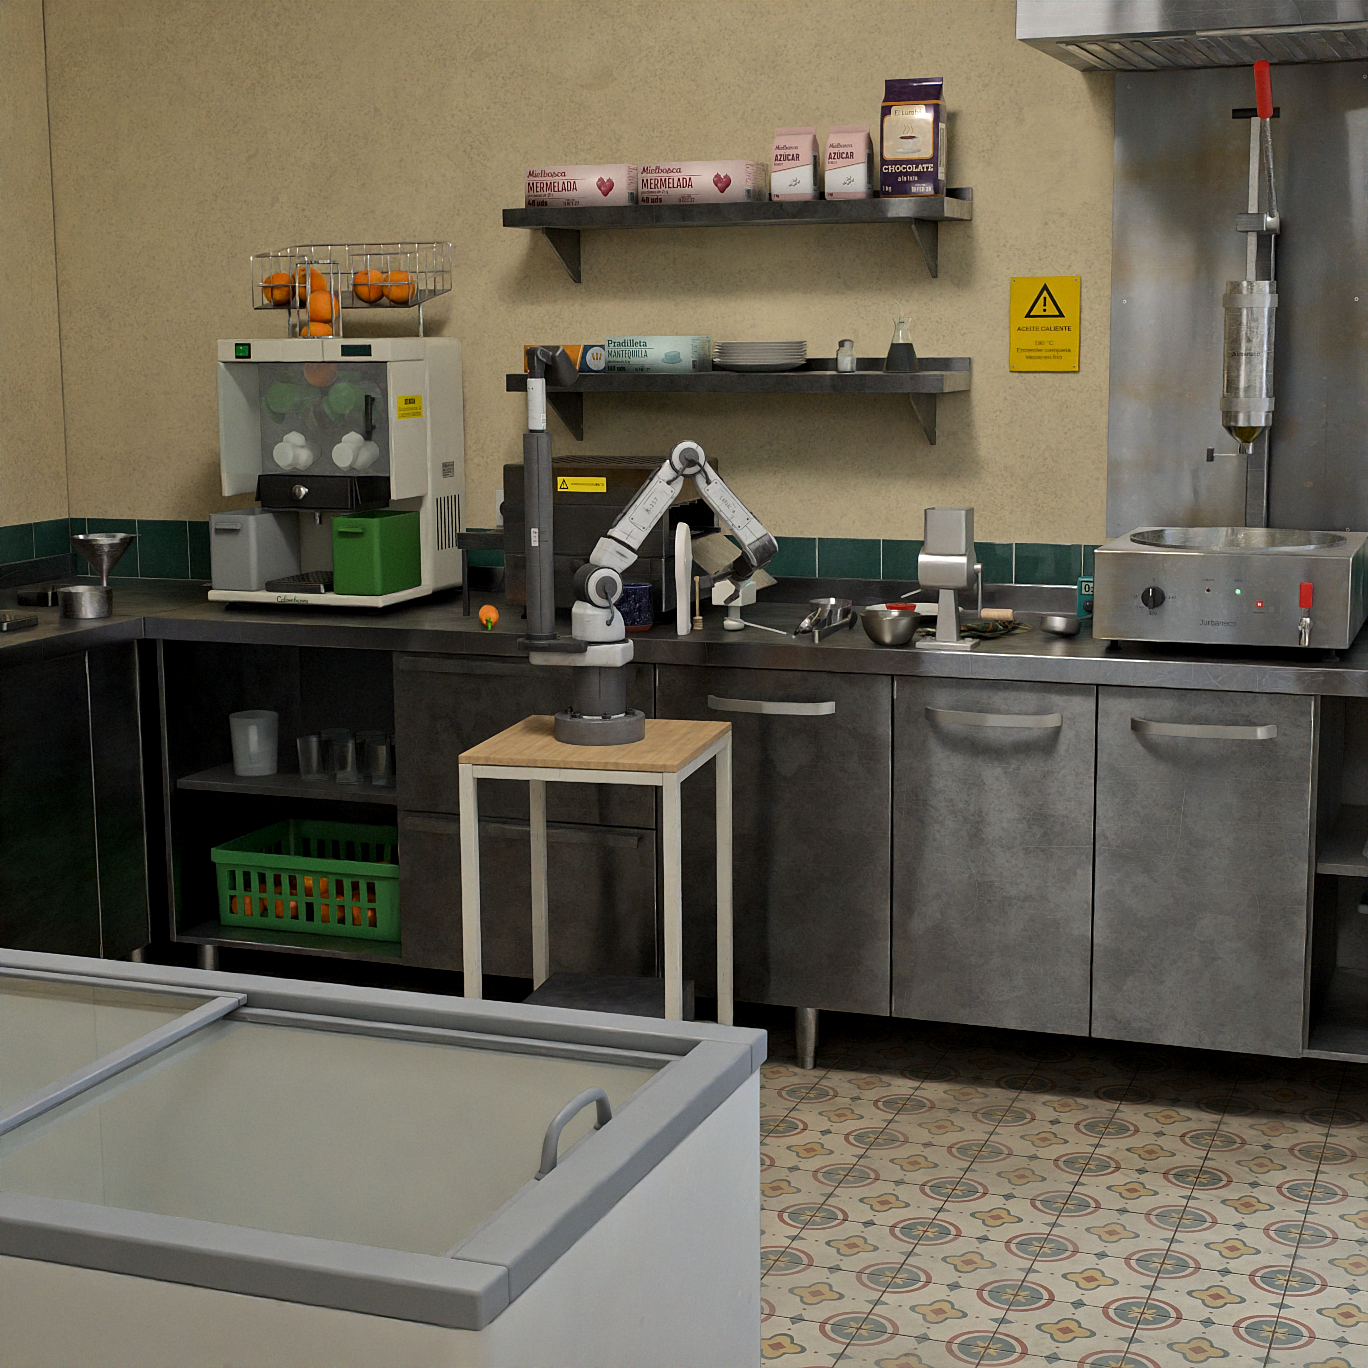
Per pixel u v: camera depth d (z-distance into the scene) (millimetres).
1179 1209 3945
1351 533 4550
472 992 4189
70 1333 1679
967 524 4359
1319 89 4581
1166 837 4292
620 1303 1796
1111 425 4829
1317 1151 4212
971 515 4386
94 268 5668
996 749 4383
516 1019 2159
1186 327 4744
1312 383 4672
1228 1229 3857
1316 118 4591
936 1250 3780
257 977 2300
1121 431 4824
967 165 4863
